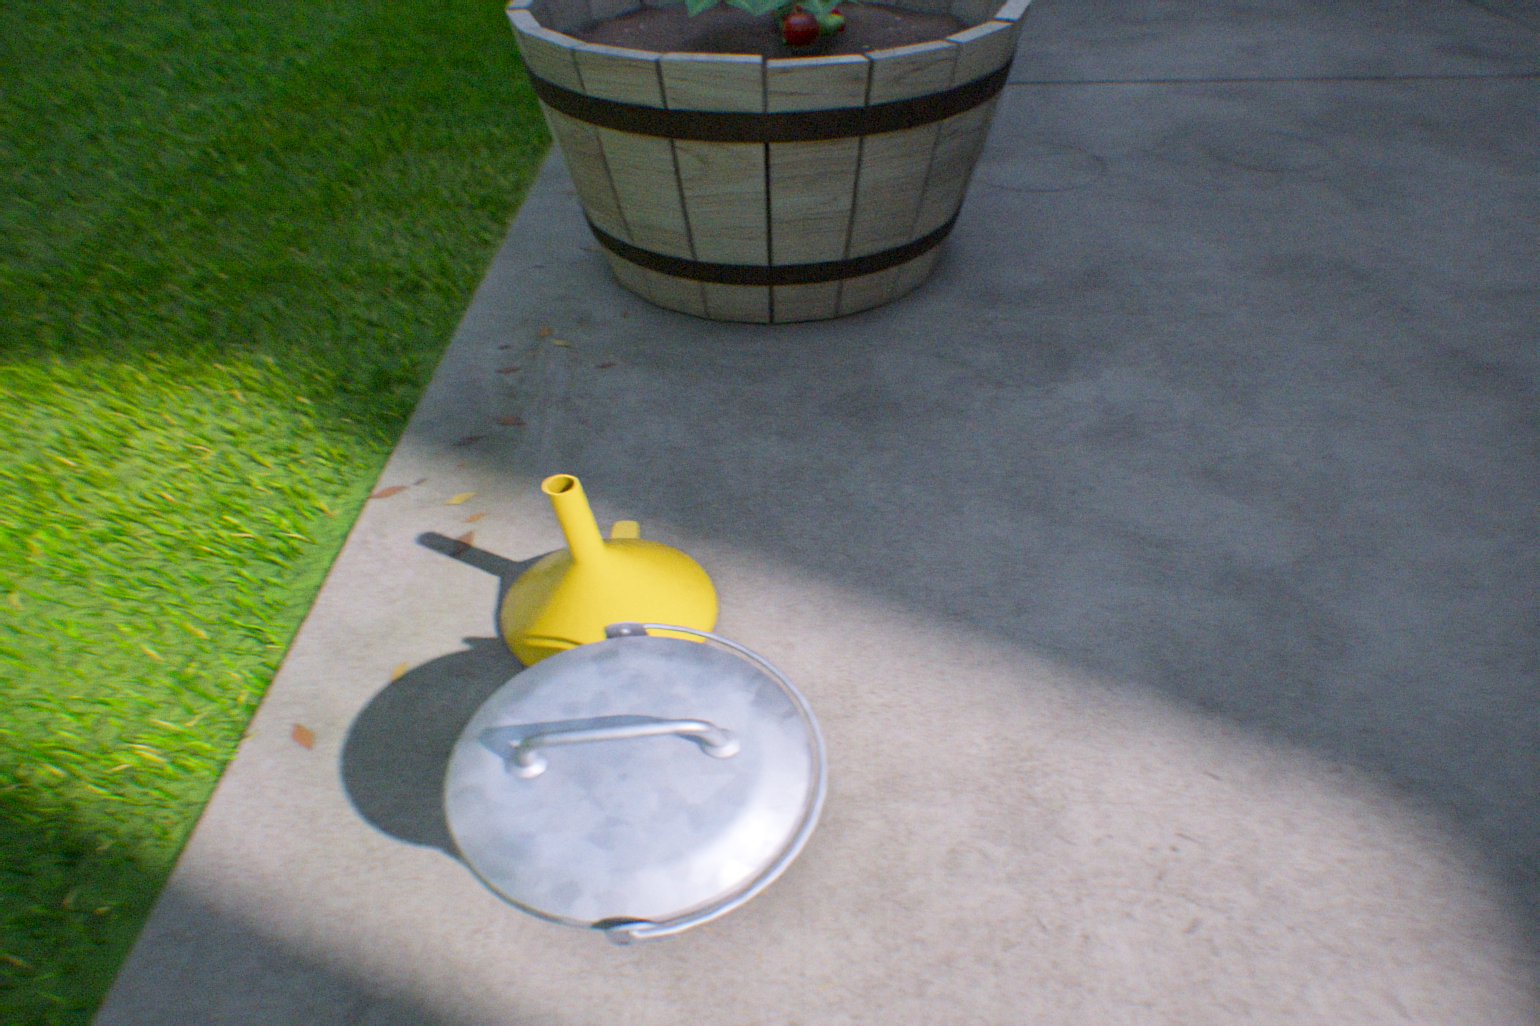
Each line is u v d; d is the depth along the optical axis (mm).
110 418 845
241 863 509
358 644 628
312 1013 449
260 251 1080
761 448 784
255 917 486
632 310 968
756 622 635
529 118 1426
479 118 1443
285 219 1159
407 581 672
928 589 655
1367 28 1715
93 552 712
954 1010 443
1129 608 637
